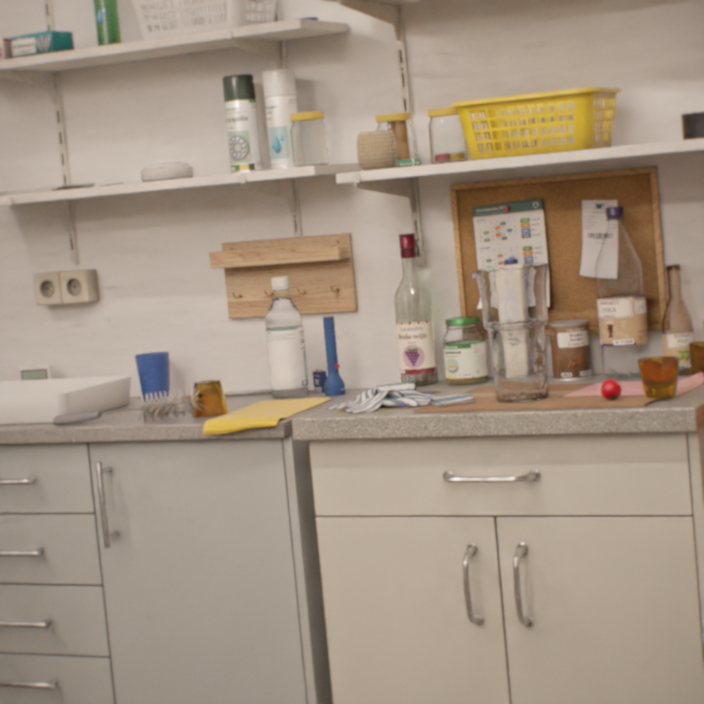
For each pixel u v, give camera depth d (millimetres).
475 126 3529
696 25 3316
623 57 3383
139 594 3488
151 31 3648
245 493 3356
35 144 3988
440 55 3543
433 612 3182
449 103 3547
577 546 3048
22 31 3967
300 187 3714
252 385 3820
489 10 3488
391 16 3531
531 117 3425
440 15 3533
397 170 3319
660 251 3383
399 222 3626
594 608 3048
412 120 3584
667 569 2984
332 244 3619
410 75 3576
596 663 3059
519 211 3499
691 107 3339
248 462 3345
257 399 3668
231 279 3794
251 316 3784
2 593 3634
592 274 3431
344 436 3183
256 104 3735
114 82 3879
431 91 3561
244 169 3634
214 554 3402
